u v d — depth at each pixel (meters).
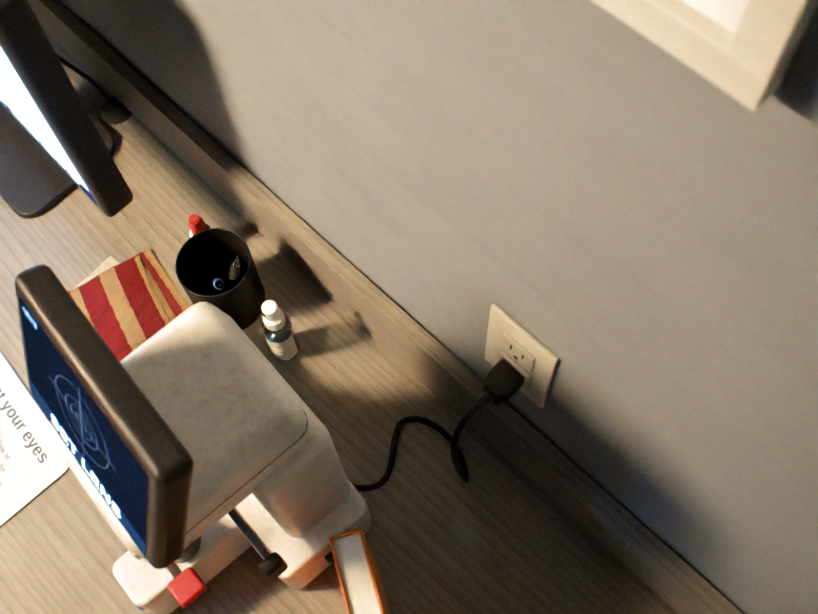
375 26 0.539
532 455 0.845
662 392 0.589
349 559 0.700
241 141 0.929
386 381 0.974
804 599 0.640
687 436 0.606
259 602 0.876
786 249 0.391
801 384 0.455
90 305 1.009
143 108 1.077
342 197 0.809
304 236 0.941
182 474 0.486
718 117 0.367
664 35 0.329
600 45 0.394
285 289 1.027
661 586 0.824
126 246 1.061
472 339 0.809
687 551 0.765
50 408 0.594
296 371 0.983
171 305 1.021
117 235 1.068
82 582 0.888
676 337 0.524
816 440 0.480
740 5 0.301
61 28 1.126
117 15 0.956
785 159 0.353
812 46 0.302
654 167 0.427
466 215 0.633
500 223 0.600
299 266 1.025
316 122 0.728
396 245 0.788
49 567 0.896
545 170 0.508
